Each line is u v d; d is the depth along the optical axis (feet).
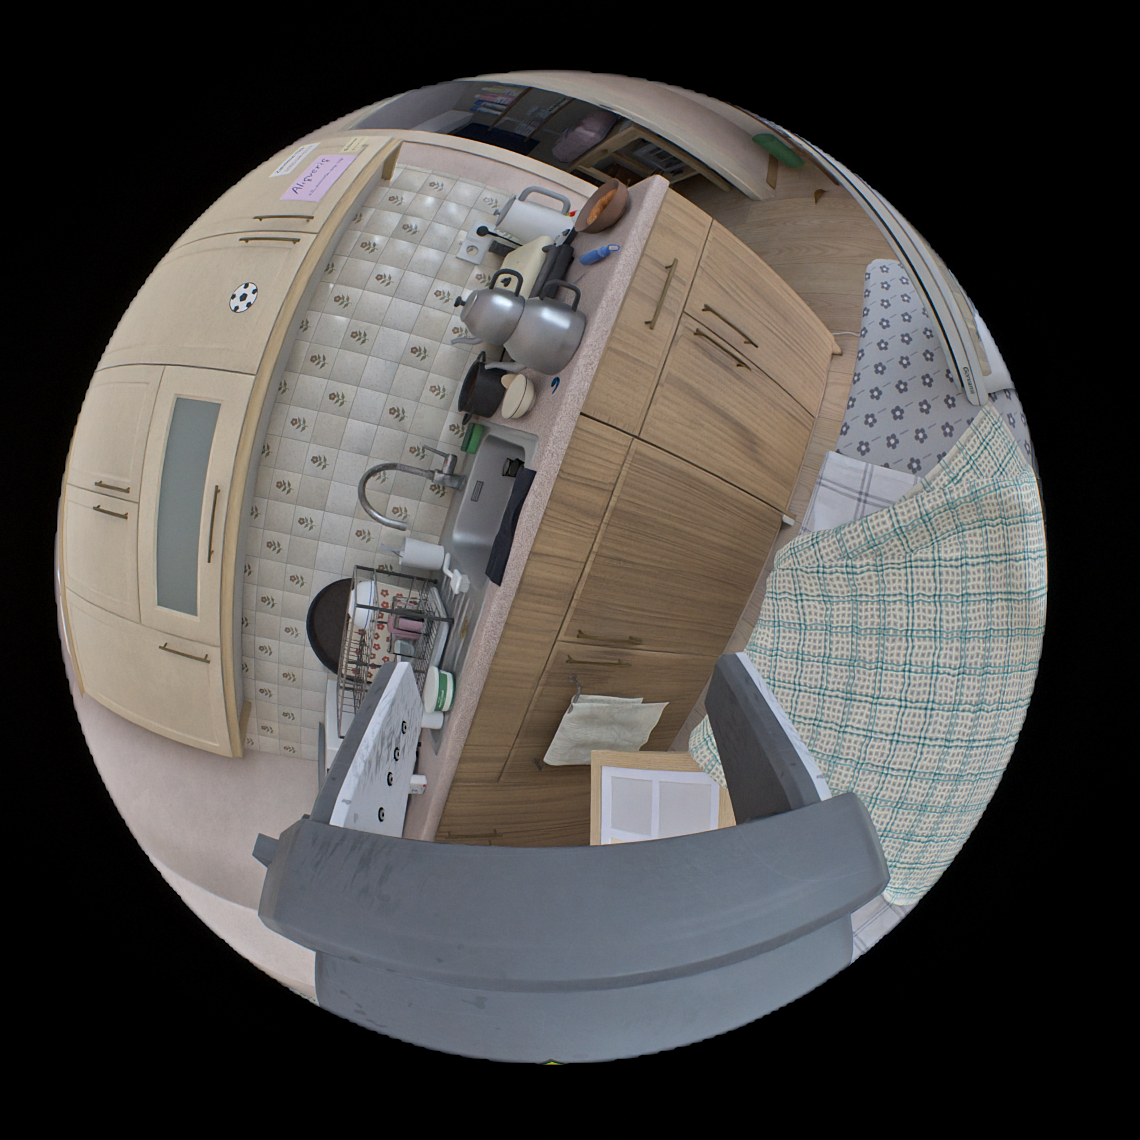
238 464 2.690
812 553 1.089
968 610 0.642
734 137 3.444
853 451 1.043
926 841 0.510
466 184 3.101
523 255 3.025
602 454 2.930
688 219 2.387
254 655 4.202
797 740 0.256
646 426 2.975
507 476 4.193
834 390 3.761
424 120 4.542
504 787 3.852
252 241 1.863
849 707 0.924
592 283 2.613
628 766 1.510
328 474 3.910
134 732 3.160
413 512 4.430
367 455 4.011
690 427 3.116
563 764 3.723
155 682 2.783
